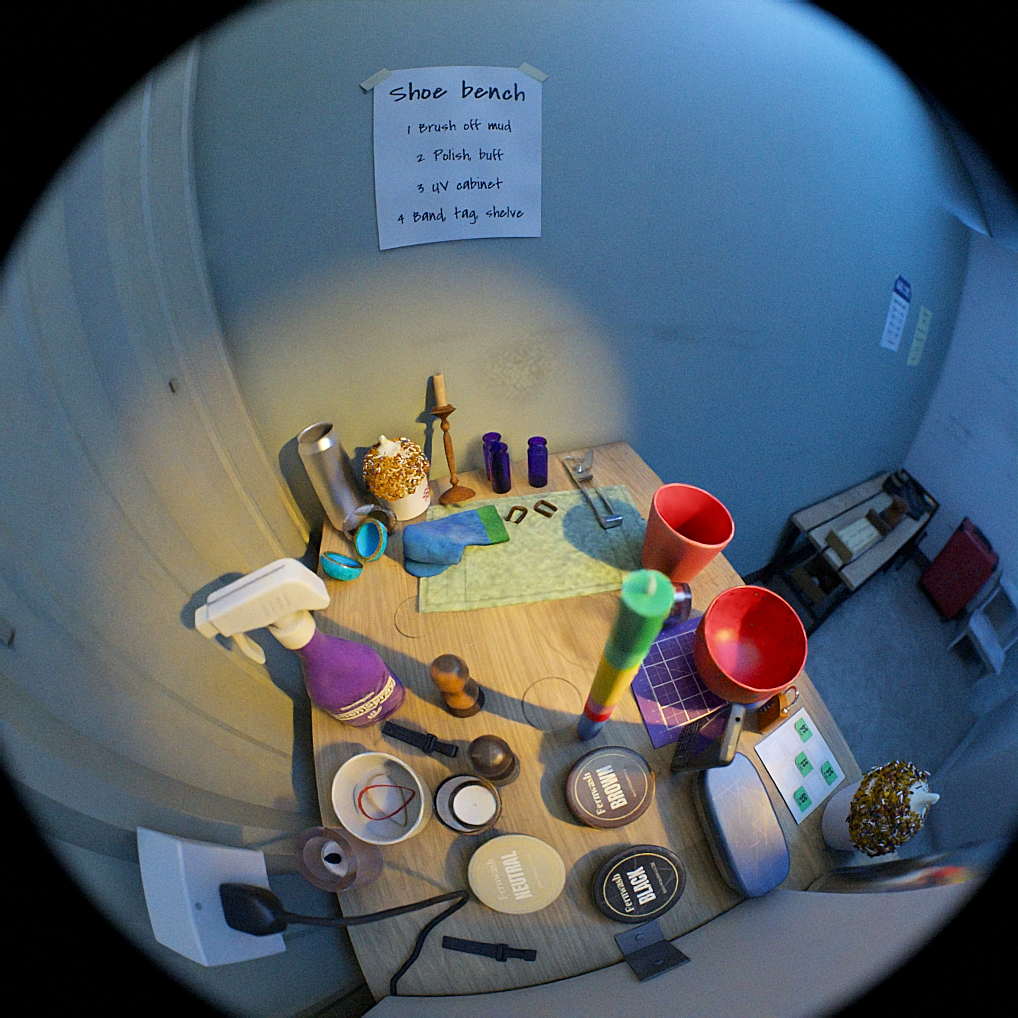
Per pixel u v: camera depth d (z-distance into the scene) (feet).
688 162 1.114
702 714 1.037
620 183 1.185
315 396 1.502
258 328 1.174
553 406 1.969
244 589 0.596
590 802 0.814
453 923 0.557
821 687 3.454
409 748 1.003
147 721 0.424
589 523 1.722
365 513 1.612
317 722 1.035
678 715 1.047
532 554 1.597
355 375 1.513
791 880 0.508
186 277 0.735
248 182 0.701
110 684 0.349
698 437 2.461
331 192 0.907
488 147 0.959
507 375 1.768
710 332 1.887
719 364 2.069
